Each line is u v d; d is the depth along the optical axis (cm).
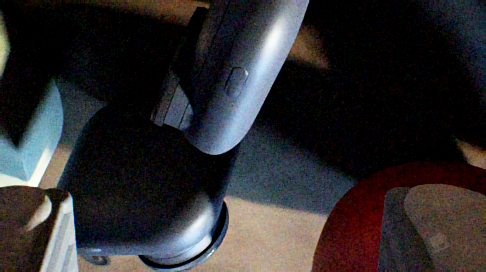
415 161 22.2
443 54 20.6
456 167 21.1
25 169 23.5
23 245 9.8
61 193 10.9
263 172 25.5
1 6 22.7
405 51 20.8
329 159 24.4
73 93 24.7
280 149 24.6
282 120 23.6
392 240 10.8
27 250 9.8
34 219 10.2
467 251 10.0
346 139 23.6
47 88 24.0
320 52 21.4
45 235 10.1
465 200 10.9
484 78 20.9
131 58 23.1
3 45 22.4
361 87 22.0
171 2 21.2
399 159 23.8
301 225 27.1
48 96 24.1
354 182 24.9
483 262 9.8
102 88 24.3
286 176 25.4
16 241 9.8
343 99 22.5
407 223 10.6
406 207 10.8
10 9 22.7
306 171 25.0
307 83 22.3
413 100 21.9
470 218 10.5
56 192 10.9
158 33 22.1
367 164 24.2
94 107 25.0
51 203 10.6
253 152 24.9
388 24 20.3
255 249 28.7
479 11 19.4
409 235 10.4
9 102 22.4
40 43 23.4
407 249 10.3
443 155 23.2
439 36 20.2
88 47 23.1
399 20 20.1
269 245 28.4
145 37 22.4
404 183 20.6
